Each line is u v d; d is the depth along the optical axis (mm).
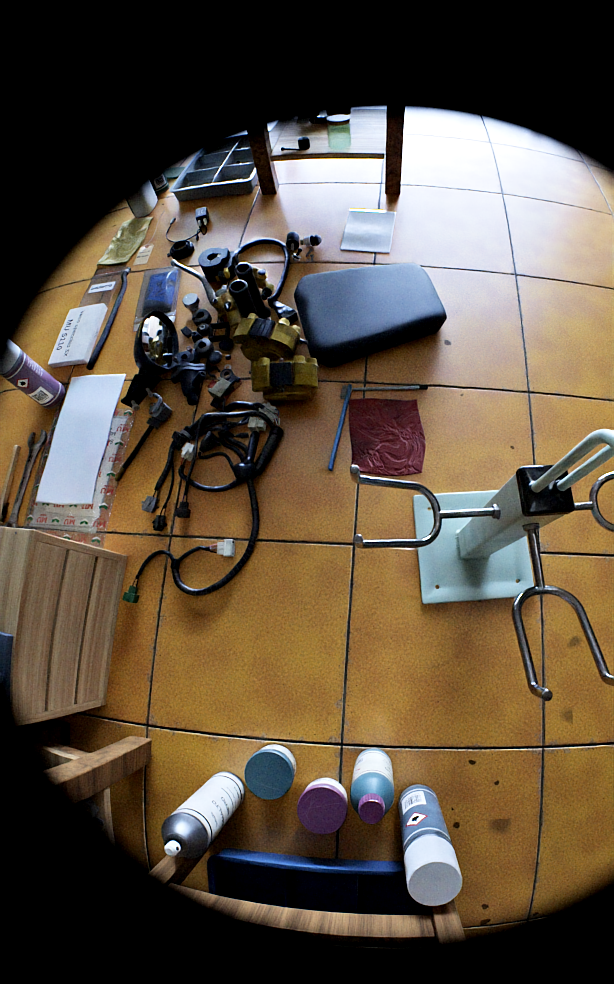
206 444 670
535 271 821
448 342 761
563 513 361
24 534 429
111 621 600
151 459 685
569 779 570
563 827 550
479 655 616
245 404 702
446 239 838
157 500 659
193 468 682
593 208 900
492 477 692
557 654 619
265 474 683
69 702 492
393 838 544
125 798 541
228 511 664
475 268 816
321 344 698
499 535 456
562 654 619
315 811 517
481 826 551
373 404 721
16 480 669
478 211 869
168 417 707
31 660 424
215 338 741
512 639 624
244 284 642
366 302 722
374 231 836
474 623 629
